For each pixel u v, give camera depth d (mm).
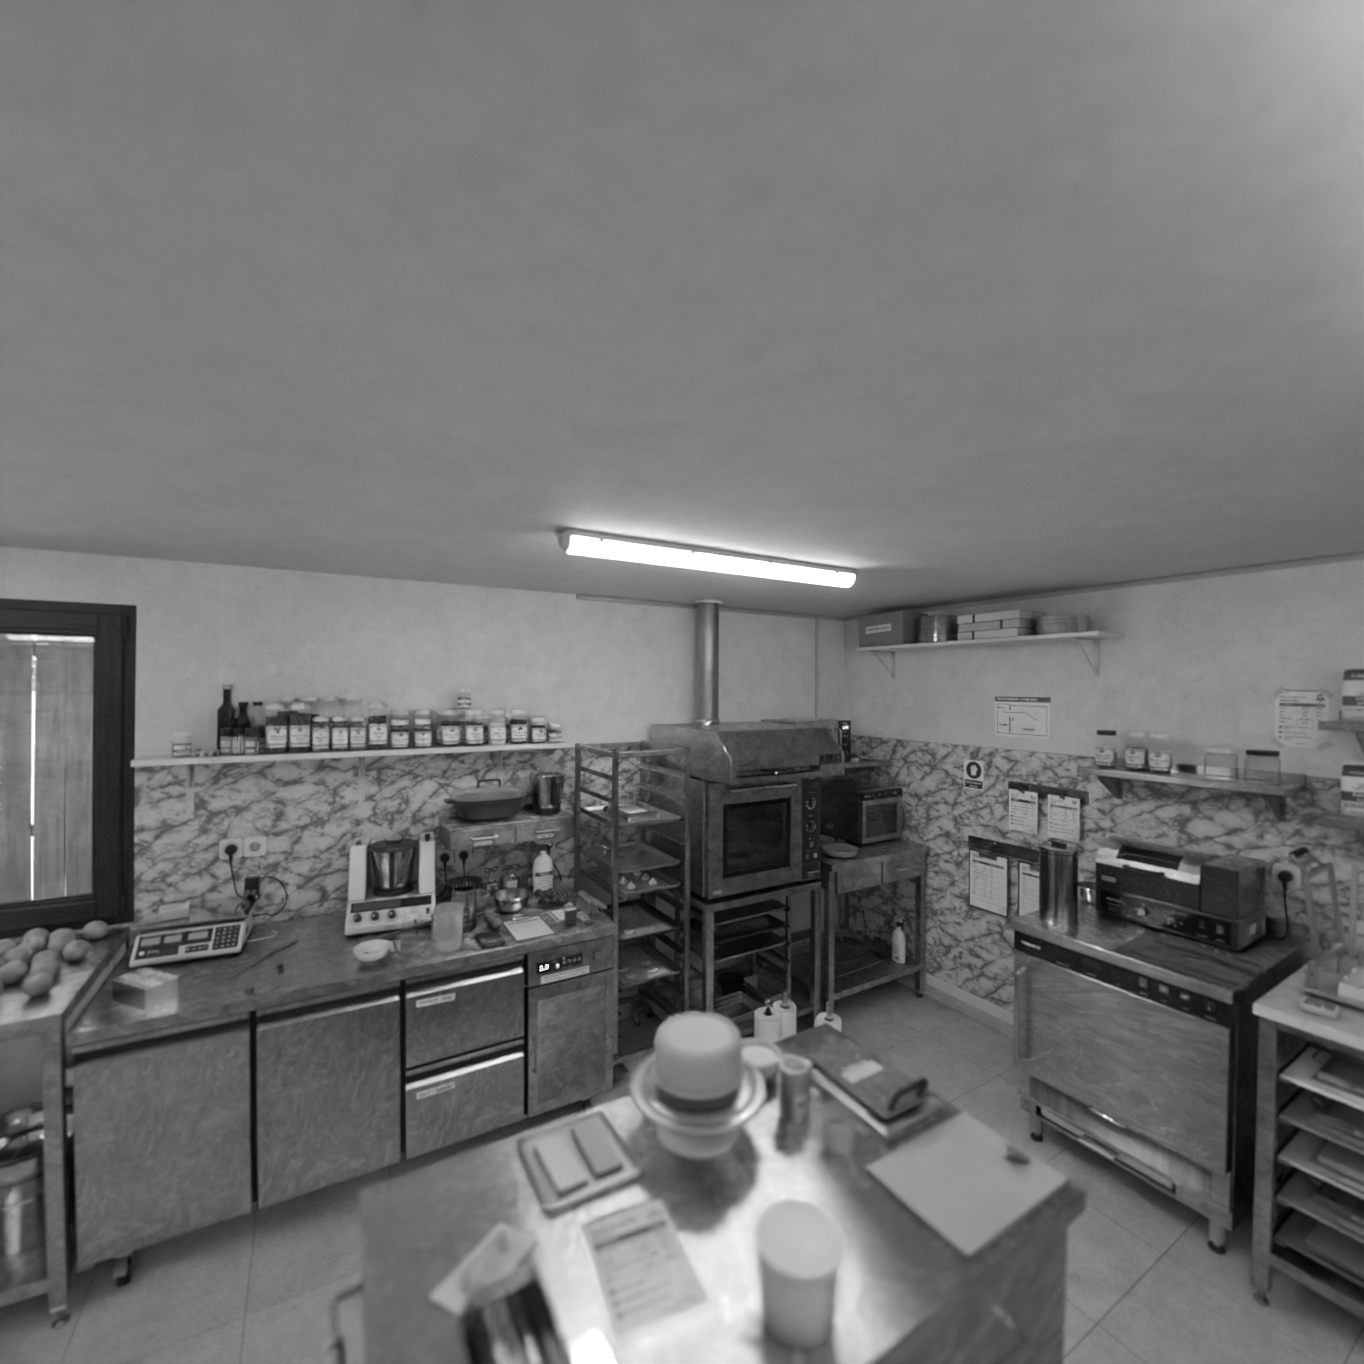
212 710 2447
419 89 492
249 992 1936
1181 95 489
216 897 2448
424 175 579
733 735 2877
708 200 610
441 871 2890
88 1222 1708
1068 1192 1103
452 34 449
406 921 2459
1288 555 2171
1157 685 2639
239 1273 1847
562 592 3176
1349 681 2022
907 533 1928
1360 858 2096
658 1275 945
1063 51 457
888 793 3693
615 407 1071
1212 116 506
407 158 559
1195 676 2521
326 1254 1922
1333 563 2165
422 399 1041
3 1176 1699
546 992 2409
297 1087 1978
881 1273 949
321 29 444
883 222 637
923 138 536
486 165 568
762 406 1064
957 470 1367
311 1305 1755
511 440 1216
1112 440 1190
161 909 2230
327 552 2240
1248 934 2149
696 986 3405
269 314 798
